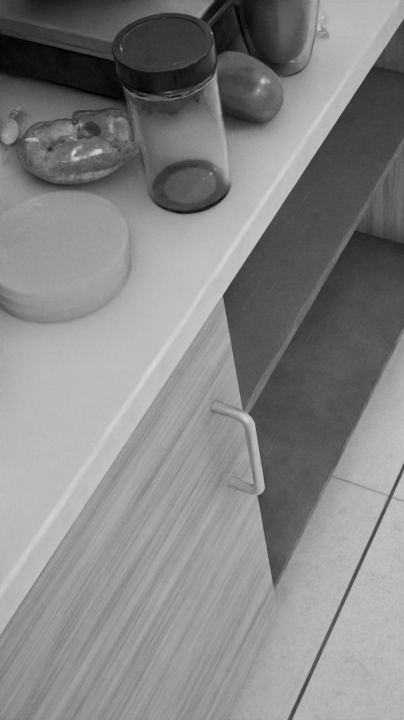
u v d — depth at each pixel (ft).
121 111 2.555
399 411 5.267
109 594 2.447
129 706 2.852
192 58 2.102
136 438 2.301
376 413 5.267
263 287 3.811
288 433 4.779
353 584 4.673
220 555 3.213
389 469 5.050
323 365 5.022
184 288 2.289
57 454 2.024
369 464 5.074
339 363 5.025
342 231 3.976
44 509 1.946
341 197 4.098
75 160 2.433
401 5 2.995
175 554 2.806
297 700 4.348
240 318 3.721
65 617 2.249
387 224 5.444
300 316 3.730
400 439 5.158
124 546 2.439
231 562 3.357
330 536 4.834
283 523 4.480
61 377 2.147
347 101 2.807
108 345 2.195
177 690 3.244
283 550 4.397
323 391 4.922
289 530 4.456
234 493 3.142
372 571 4.708
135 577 2.574
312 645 4.500
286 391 4.934
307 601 4.632
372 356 5.041
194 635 3.226
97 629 2.447
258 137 2.606
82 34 2.510
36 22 2.554
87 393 2.116
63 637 2.273
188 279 2.306
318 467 4.652
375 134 4.332
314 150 2.678
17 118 2.709
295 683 4.397
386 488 4.983
